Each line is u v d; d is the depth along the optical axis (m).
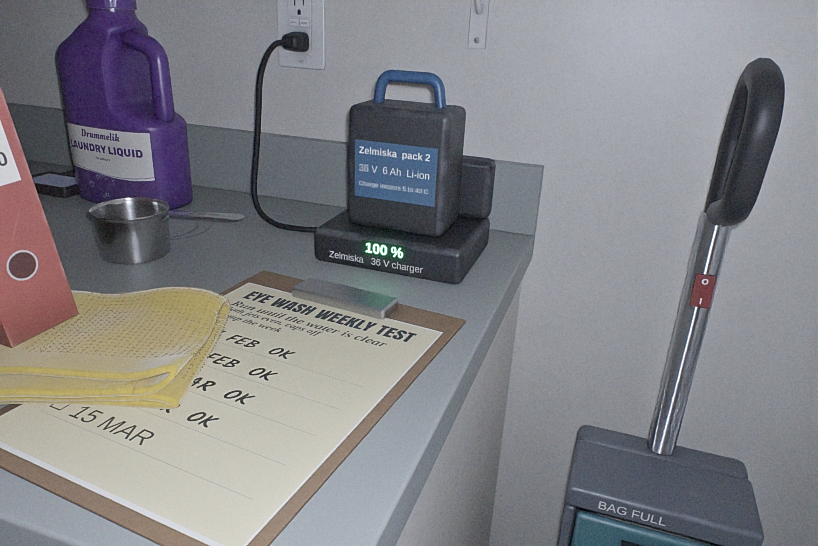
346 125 0.861
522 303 0.868
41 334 0.475
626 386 0.861
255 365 0.483
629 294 0.814
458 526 0.675
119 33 0.764
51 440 0.391
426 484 0.479
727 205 0.559
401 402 0.453
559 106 0.761
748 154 0.526
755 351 0.787
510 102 0.778
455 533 0.663
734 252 0.754
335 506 0.356
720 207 0.573
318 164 0.874
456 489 0.620
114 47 0.767
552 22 0.730
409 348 0.518
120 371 0.426
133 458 0.379
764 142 0.516
